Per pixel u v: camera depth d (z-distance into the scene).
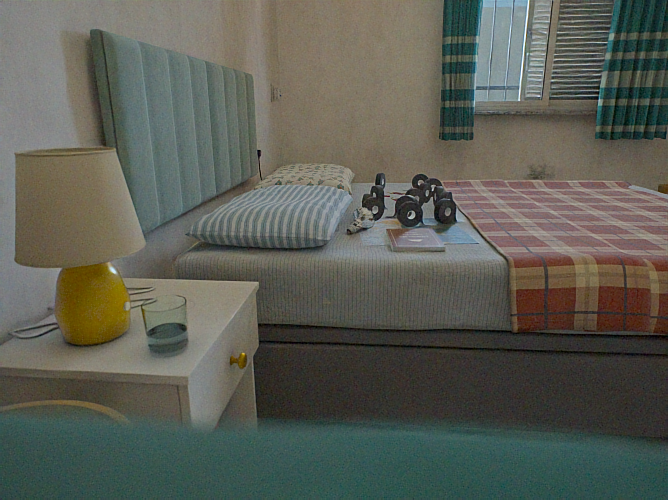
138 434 0.080
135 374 0.756
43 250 0.746
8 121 0.886
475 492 0.066
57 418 0.084
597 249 1.259
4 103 0.876
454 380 1.260
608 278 1.109
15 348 0.841
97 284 0.828
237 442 0.080
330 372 1.287
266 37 2.909
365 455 0.076
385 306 1.198
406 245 1.295
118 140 1.166
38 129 0.965
